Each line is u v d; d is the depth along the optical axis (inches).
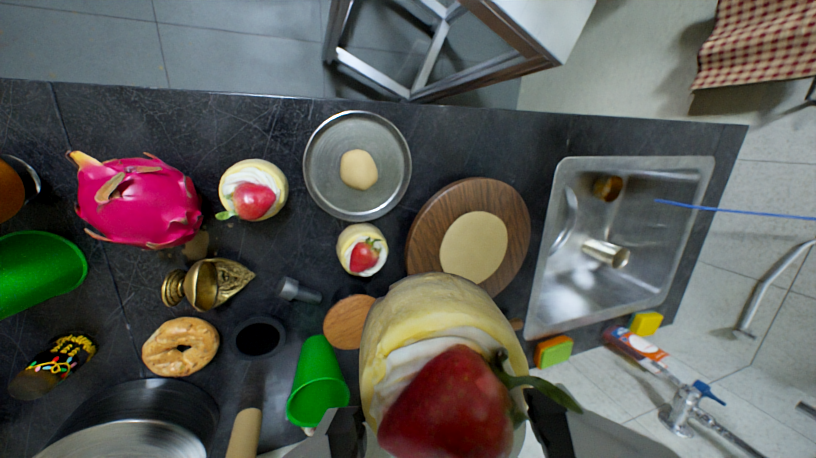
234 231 14.01
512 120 17.45
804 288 23.91
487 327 4.02
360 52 43.01
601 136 20.33
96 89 10.84
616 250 30.70
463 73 27.95
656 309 30.59
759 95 25.56
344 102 13.93
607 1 37.60
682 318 32.12
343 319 14.58
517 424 3.69
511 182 18.86
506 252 18.68
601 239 34.96
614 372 26.02
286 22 38.85
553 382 24.82
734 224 27.64
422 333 3.97
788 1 22.08
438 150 16.38
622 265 31.70
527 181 19.29
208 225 13.54
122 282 13.05
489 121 16.93
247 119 12.78
